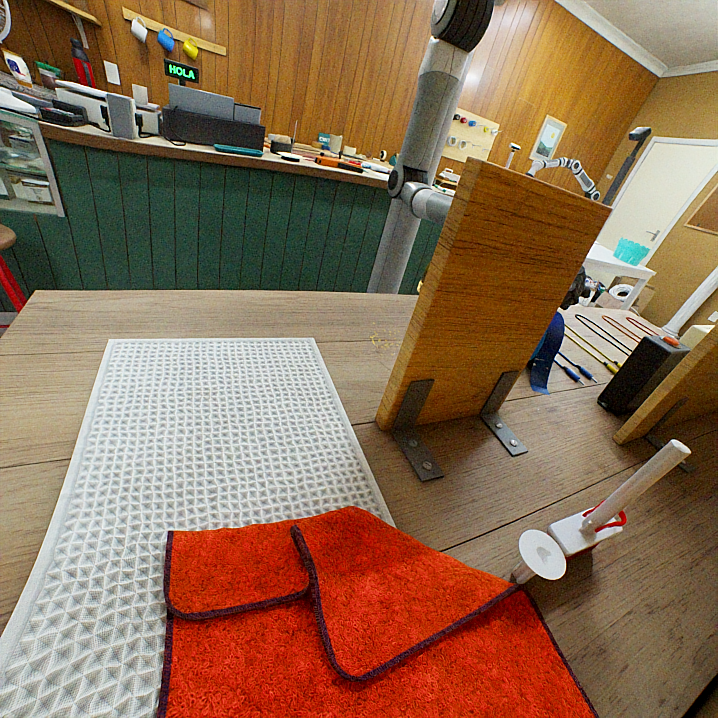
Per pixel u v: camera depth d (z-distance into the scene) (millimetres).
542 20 3239
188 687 172
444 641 219
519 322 357
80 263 1312
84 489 244
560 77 3667
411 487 330
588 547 270
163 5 2270
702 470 461
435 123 876
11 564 201
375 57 2919
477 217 256
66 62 2266
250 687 177
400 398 357
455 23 724
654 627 264
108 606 193
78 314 411
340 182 1544
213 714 167
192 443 305
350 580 233
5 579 195
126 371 353
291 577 228
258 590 216
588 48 3588
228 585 214
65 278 1321
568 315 868
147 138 1238
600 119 4216
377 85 3076
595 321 895
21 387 304
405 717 184
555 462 403
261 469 303
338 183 1544
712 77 3803
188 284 1562
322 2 2555
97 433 285
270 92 2804
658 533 346
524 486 361
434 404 388
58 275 1304
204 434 317
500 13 3063
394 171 977
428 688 197
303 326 512
